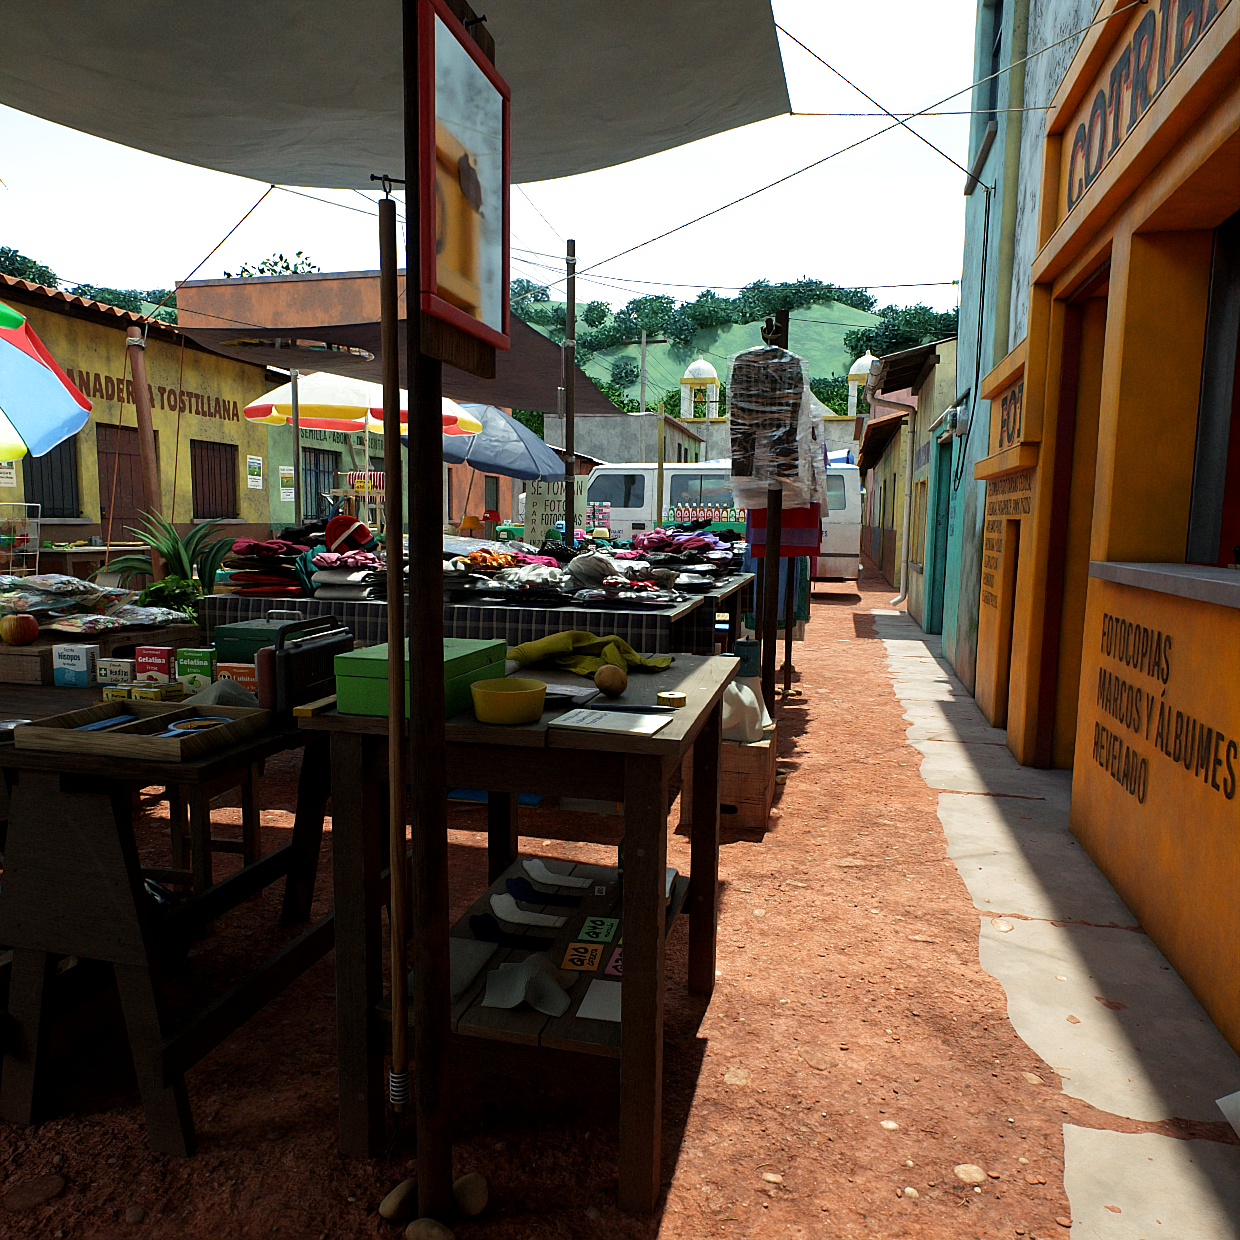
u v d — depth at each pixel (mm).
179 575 3726
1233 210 2526
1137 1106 1652
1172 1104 1658
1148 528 2813
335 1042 1824
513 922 1787
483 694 1316
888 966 2161
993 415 5093
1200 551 2825
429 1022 1296
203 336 4145
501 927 1769
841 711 5082
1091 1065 1775
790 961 2180
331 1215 1373
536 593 3498
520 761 1365
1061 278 3593
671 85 2644
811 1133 1570
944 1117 1617
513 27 2237
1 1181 1432
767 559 3602
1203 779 2033
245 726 1455
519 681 1415
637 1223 1360
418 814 1259
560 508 9708
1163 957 2224
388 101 2478
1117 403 2799
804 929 2353
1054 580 3833
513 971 1536
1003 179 5155
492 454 8138
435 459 1209
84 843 1445
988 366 5409
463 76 1174
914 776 3798
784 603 6177
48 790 1404
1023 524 4145
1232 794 1878
